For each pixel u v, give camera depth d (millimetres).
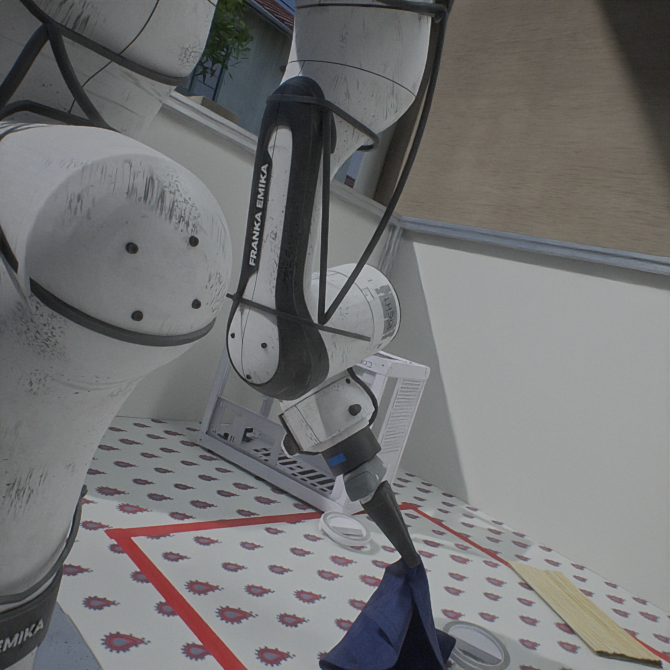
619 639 848
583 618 881
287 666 570
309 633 636
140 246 218
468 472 1353
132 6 267
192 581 666
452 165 1879
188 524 802
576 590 985
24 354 234
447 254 1489
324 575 779
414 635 639
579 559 1161
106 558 657
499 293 1373
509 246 1363
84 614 552
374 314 526
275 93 437
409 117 2038
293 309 454
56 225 208
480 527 1197
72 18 268
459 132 1881
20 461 275
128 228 216
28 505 288
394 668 607
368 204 1478
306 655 596
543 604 910
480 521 1238
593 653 799
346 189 1402
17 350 234
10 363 239
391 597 591
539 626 829
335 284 515
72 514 332
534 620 844
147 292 224
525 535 1240
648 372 1132
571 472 1199
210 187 1180
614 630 874
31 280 210
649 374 1130
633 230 1466
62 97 308
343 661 584
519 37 1786
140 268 219
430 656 615
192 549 738
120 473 901
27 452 274
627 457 1133
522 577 976
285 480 1033
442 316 1469
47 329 220
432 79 432
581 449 1193
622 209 1493
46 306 214
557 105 1663
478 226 1776
